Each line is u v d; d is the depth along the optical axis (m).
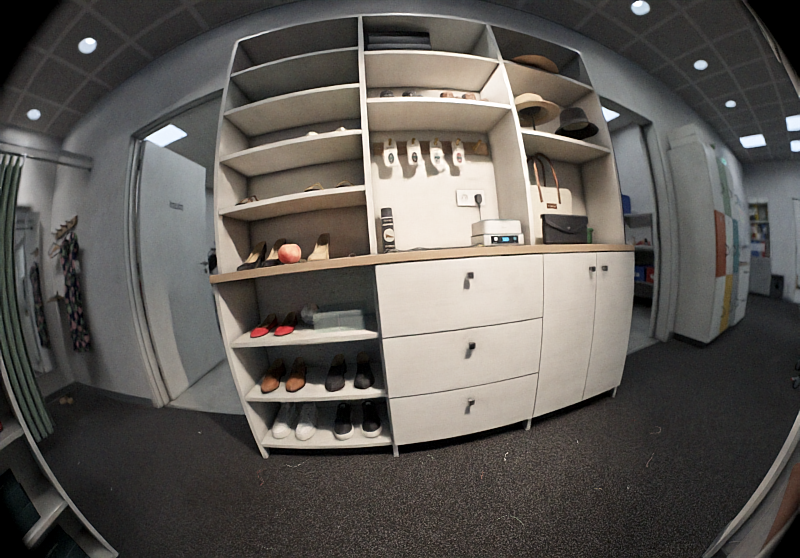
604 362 1.051
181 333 1.640
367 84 1.045
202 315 1.989
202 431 1.107
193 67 0.907
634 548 0.292
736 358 0.818
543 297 0.958
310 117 1.017
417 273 0.895
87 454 0.511
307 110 0.948
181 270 1.705
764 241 1.400
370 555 0.533
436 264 0.896
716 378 0.797
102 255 1.030
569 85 0.925
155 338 1.311
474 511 0.683
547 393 1.034
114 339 1.132
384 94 0.998
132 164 1.006
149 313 1.276
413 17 0.782
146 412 1.148
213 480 0.766
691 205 1.195
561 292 0.961
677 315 1.509
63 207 0.851
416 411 0.979
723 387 0.687
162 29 0.567
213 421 1.227
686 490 0.354
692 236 1.254
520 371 0.997
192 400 1.436
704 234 1.114
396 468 0.957
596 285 0.976
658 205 1.485
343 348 1.283
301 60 0.796
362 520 0.683
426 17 0.782
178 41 0.778
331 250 1.205
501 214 1.217
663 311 1.578
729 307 1.138
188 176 1.711
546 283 0.947
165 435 0.979
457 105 0.901
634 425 0.845
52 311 0.911
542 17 1.039
